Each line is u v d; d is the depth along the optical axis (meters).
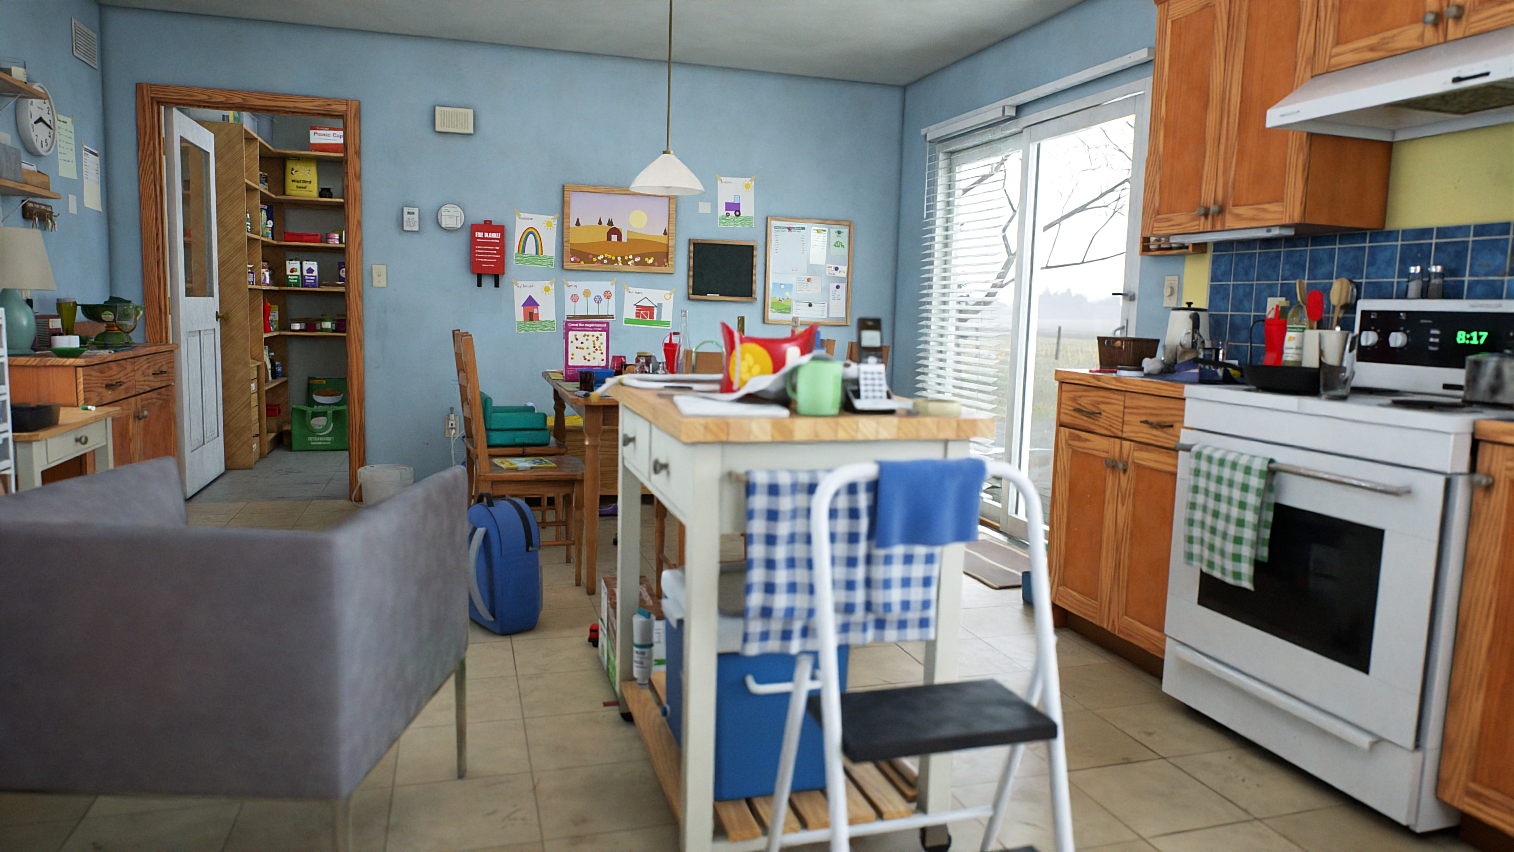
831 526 1.709
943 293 5.503
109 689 1.495
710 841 1.785
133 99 4.651
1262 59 2.823
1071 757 2.415
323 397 7.203
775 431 1.689
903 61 5.219
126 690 1.495
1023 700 1.601
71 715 1.501
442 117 5.028
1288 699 2.283
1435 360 2.551
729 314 5.658
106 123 4.630
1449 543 1.967
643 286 5.491
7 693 1.496
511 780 2.215
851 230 5.801
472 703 2.632
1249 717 2.429
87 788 1.522
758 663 1.891
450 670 2.055
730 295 5.640
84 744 1.508
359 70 4.929
